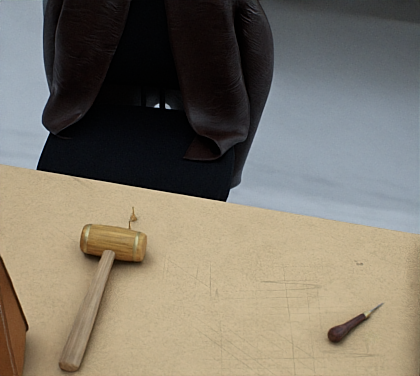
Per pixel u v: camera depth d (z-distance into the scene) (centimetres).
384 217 278.4
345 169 295.8
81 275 147.5
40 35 352.8
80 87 220.8
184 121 226.5
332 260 152.5
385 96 329.4
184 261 151.0
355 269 151.1
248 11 211.9
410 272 150.9
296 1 381.7
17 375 124.3
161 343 137.3
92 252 148.8
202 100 220.6
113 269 148.9
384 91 331.9
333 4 381.2
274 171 293.5
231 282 147.7
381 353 137.3
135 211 160.0
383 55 351.3
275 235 156.7
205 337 138.6
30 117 311.0
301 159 298.9
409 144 307.7
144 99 237.1
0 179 165.2
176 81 223.1
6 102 317.3
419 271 151.2
